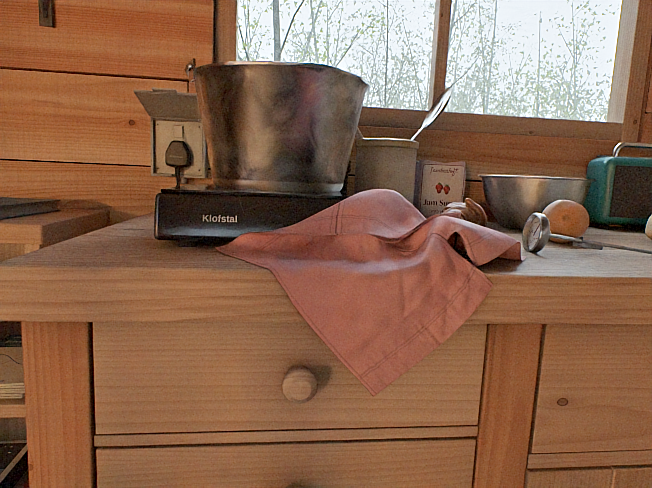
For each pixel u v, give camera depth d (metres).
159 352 0.453
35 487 0.458
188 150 0.923
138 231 0.648
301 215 0.541
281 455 0.484
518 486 0.524
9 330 0.972
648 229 0.789
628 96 1.106
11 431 1.003
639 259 0.594
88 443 0.458
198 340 0.456
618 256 0.612
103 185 0.967
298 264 0.438
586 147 1.083
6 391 0.743
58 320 0.409
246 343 0.462
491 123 1.076
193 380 0.461
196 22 0.944
